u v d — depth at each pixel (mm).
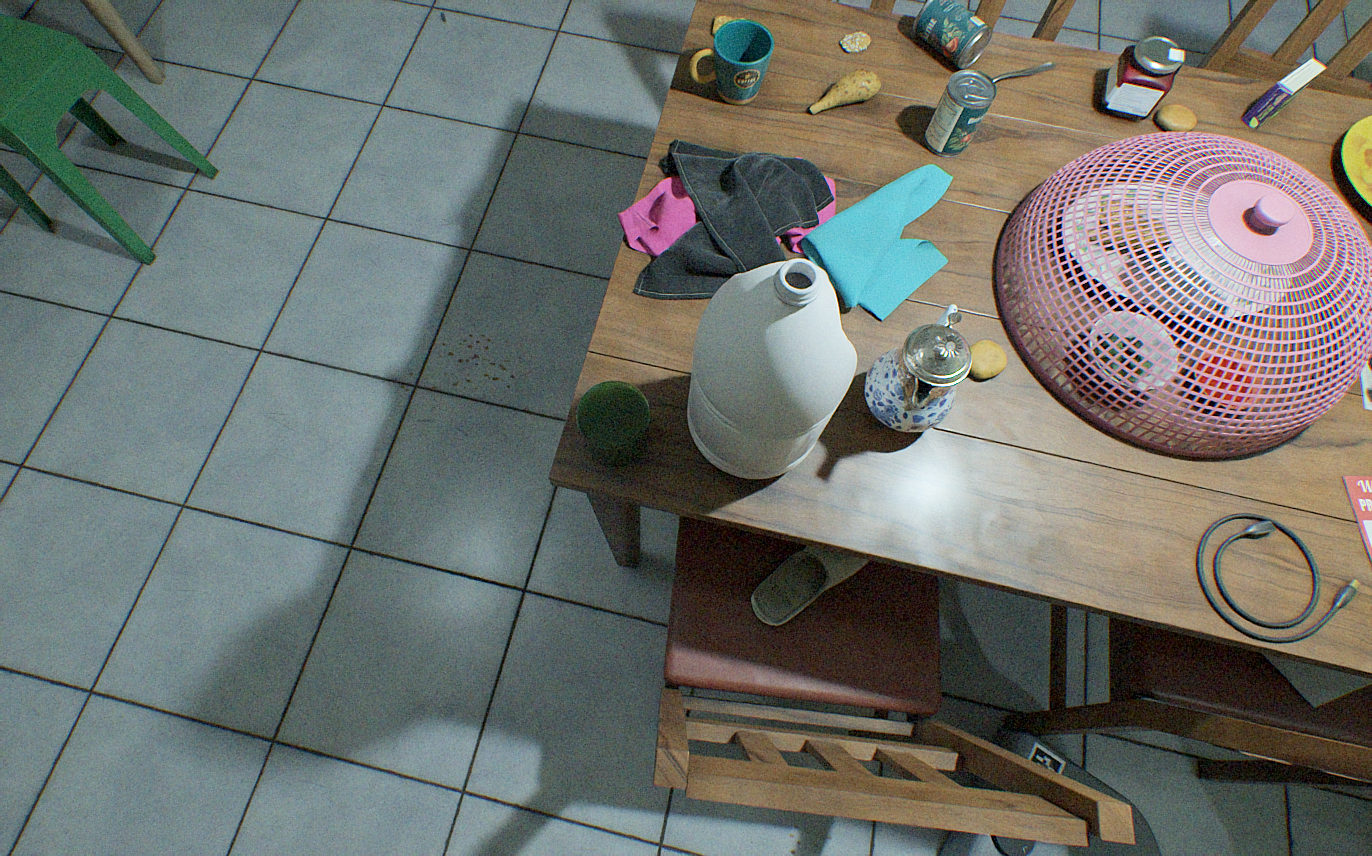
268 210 1933
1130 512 893
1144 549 876
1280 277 819
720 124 1107
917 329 812
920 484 901
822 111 1120
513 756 1460
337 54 2140
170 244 1889
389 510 1640
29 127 1515
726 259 984
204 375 1754
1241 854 1418
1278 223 816
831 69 1152
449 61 2138
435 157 2007
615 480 896
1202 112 1132
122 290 1836
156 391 1737
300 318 1815
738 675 1087
